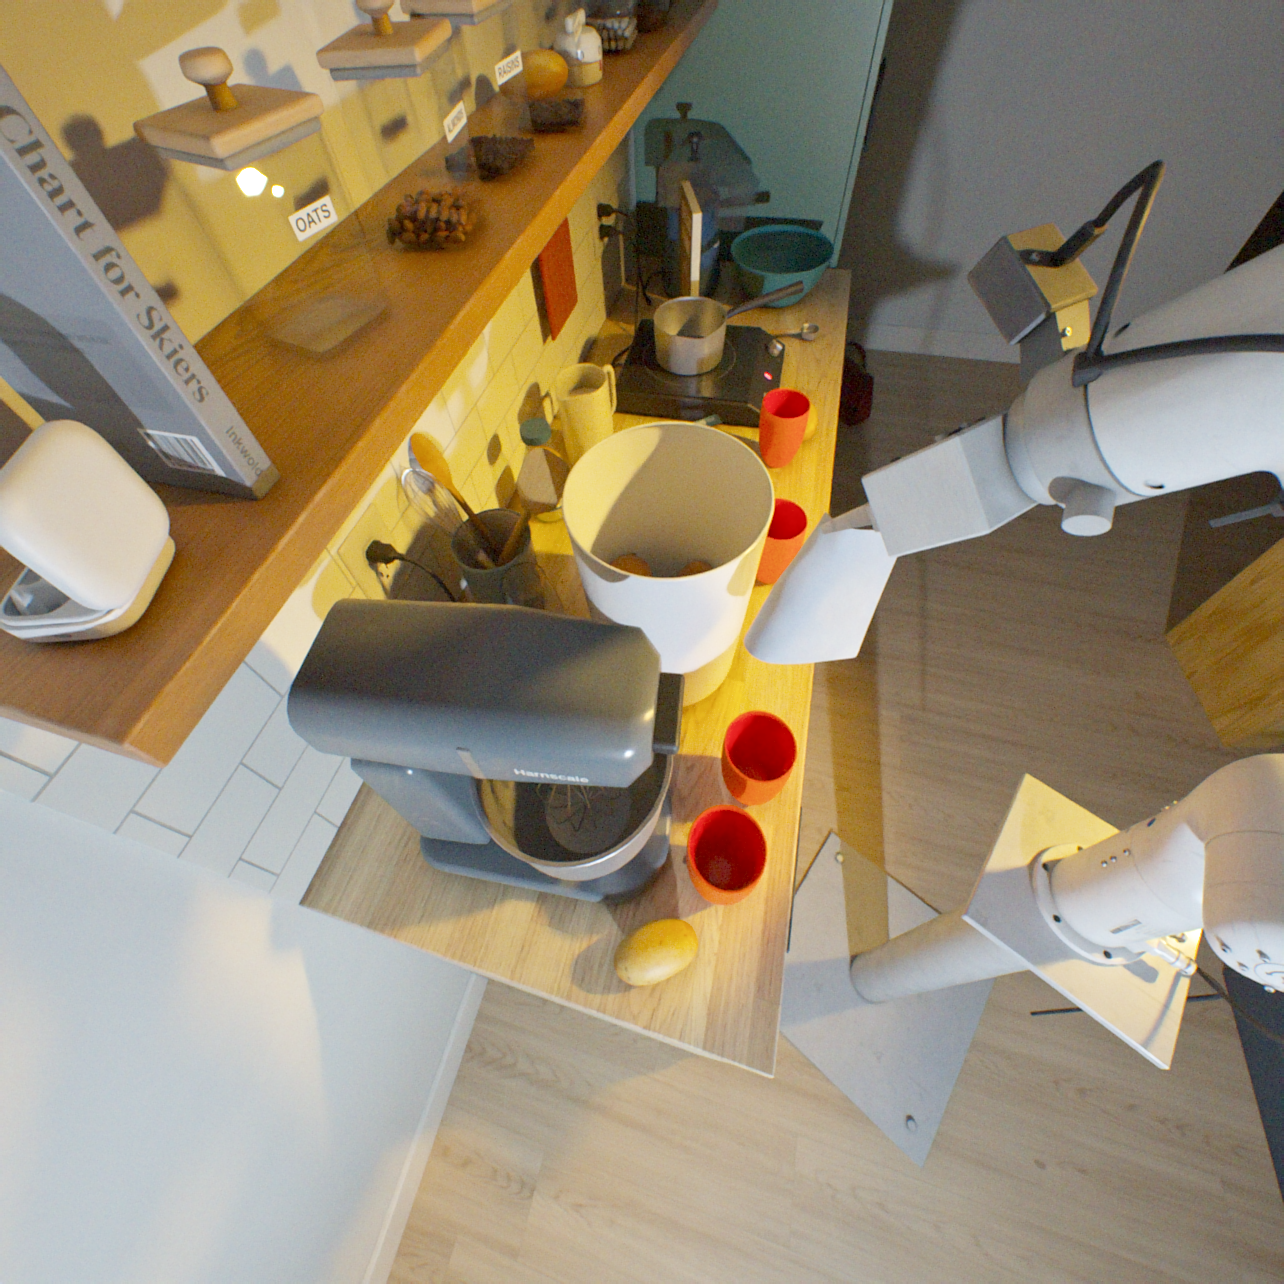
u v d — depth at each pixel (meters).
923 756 1.707
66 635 0.296
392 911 0.700
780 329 1.338
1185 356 0.215
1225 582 1.986
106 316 0.270
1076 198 2.254
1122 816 1.579
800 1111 1.274
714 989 0.635
